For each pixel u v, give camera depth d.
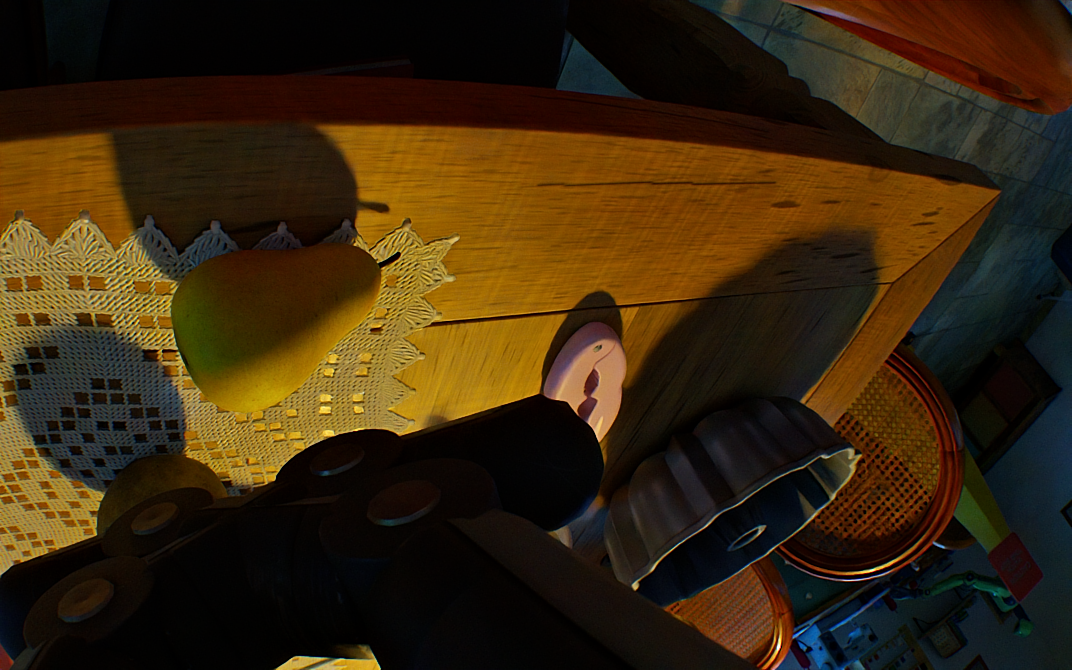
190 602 0.062
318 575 0.064
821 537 1.139
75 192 0.242
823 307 0.590
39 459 0.324
